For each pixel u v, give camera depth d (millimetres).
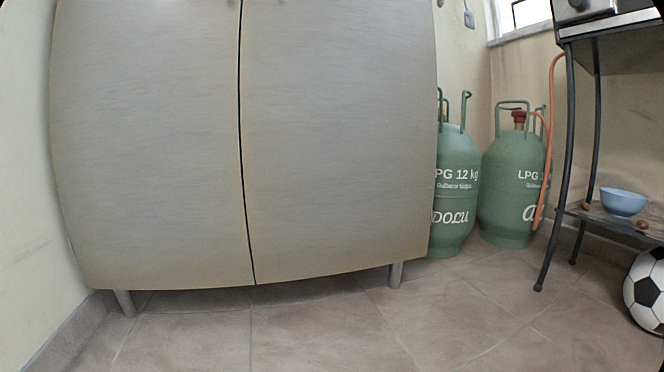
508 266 623
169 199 346
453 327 421
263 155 375
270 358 368
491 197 757
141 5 255
